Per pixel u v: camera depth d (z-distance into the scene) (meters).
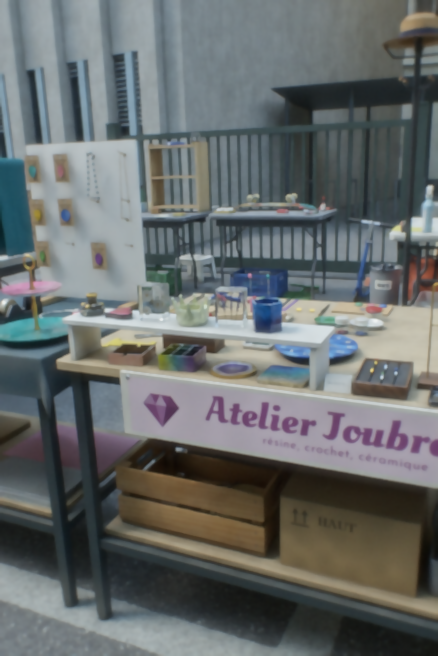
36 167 1.828
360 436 1.098
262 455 1.196
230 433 1.213
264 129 5.835
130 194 1.743
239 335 1.162
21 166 3.043
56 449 1.500
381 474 1.101
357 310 1.699
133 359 1.306
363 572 1.274
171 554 1.435
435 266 4.285
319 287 5.356
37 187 1.873
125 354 1.368
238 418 1.195
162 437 1.288
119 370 1.297
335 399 1.098
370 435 1.089
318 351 1.127
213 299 1.892
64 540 1.562
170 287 5.455
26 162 1.838
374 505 1.254
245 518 1.452
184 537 1.470
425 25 2.637
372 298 4.652
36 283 1.580
